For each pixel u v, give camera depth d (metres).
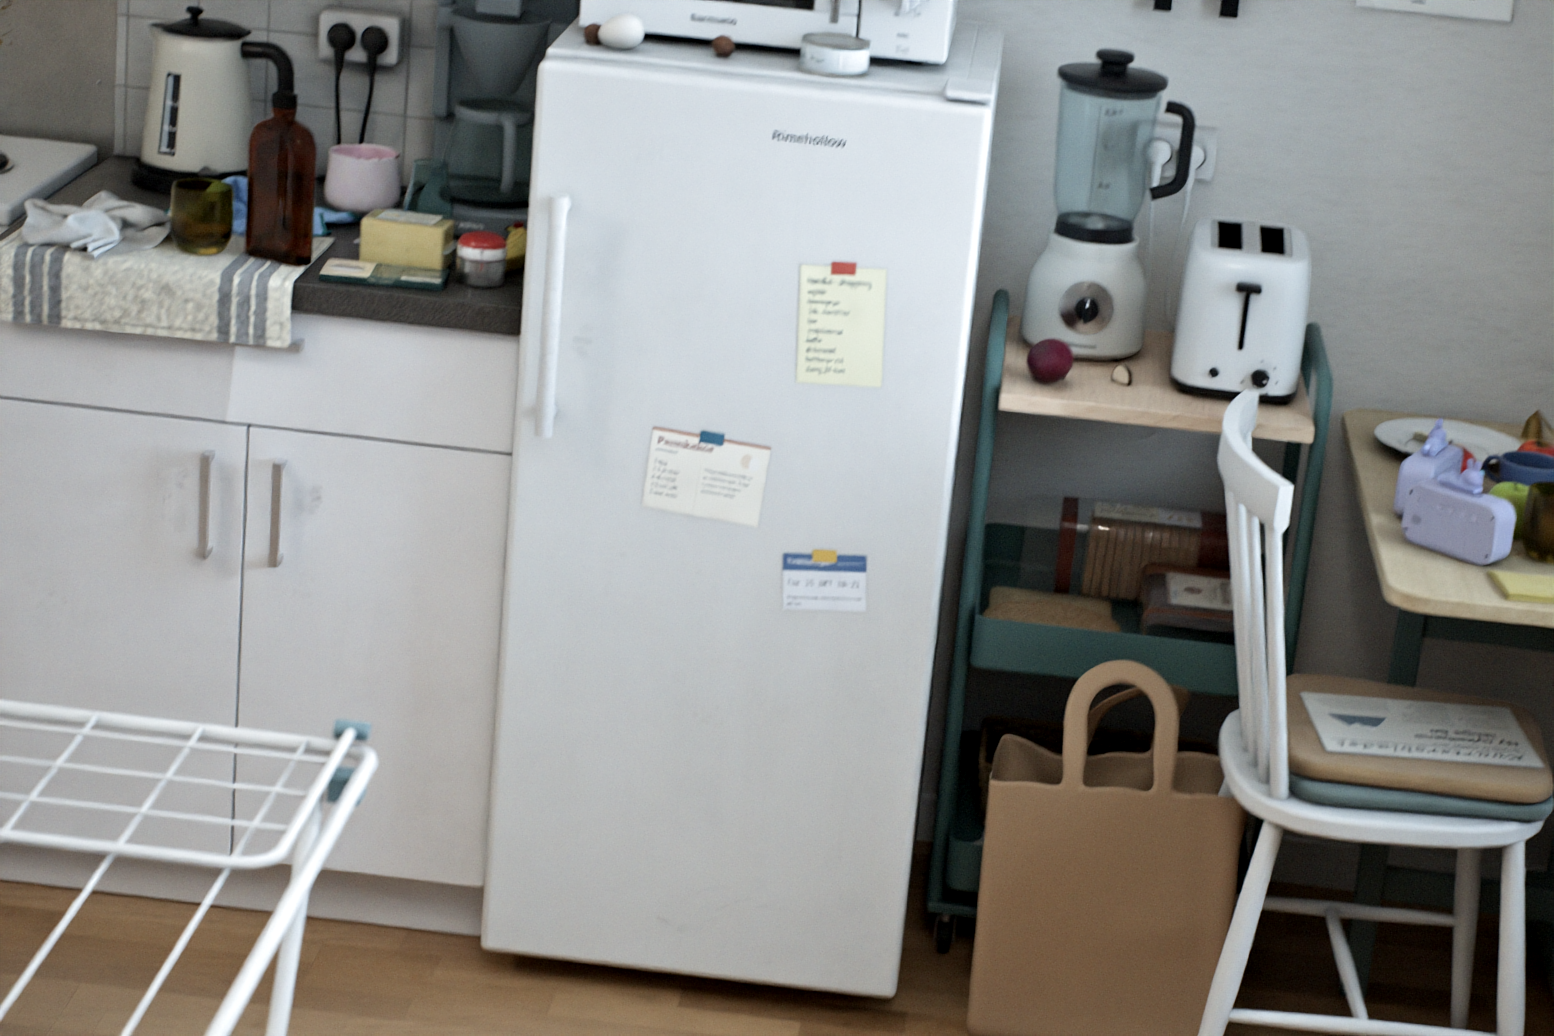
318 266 4.214
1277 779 3.994
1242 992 4.534
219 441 4.221
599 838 4.281
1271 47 4.540
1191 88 4.566
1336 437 4.700
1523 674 4.785
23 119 4.708
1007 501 4.769
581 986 4.367
